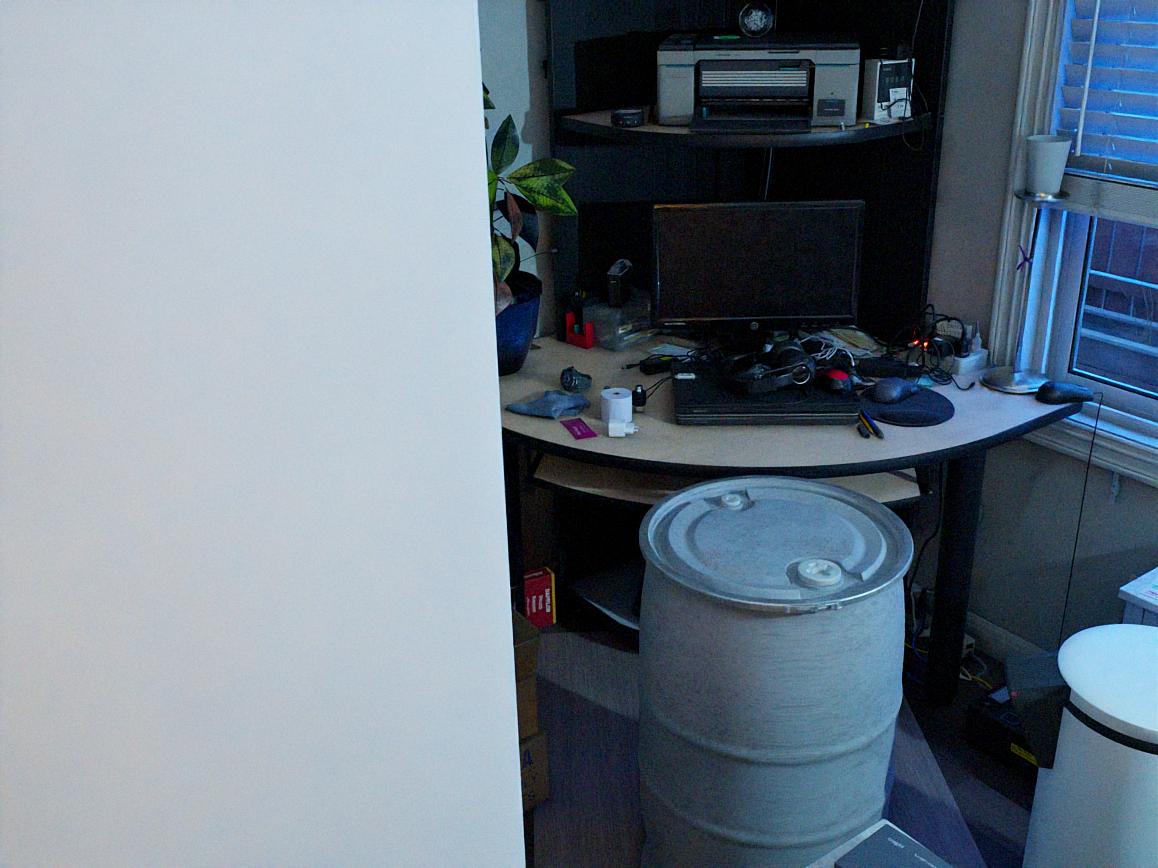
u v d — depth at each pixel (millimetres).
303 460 927
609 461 2369
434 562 1036
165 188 800
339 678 1013
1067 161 2523
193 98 793
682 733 2013
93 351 804
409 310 943
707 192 3122
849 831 2048
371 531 986
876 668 1949
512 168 2849
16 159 740
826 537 2041
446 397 990
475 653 1098
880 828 1430
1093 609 2734
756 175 3148
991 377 2653
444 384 985
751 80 2559
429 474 1004
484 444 1030
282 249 863
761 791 1983
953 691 2798
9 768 860
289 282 875
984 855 2381
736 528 2078
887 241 2845
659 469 2335
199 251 827
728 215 2714
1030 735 1956
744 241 2735
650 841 2231
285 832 1029
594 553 3205
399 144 894
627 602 3092
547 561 3312
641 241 3043
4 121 729
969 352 2748
